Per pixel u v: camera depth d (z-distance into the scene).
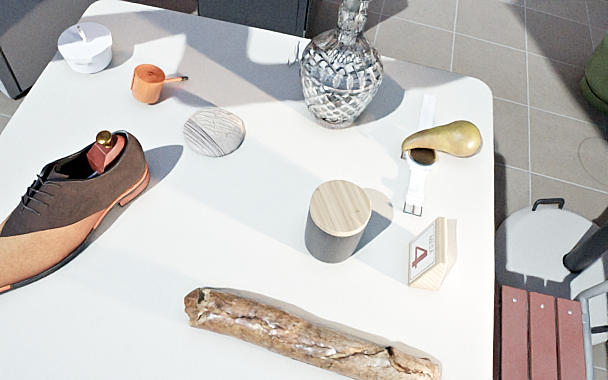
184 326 0.650
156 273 0.684
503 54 2.141
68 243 0.658
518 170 1.808
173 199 0.748
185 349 0.635
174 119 0.827
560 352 0.994
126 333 0.637
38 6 1.585
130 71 0.872
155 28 0.936
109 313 0.647
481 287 0.727
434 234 0.673
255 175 0.786
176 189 0.757
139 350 0.627
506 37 2.207
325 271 0.714
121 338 0.632
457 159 0.848
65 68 0.861
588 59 2.021
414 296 0.708
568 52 2.207
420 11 2.231
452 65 2.064
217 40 0.936
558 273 1.489
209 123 0.808
